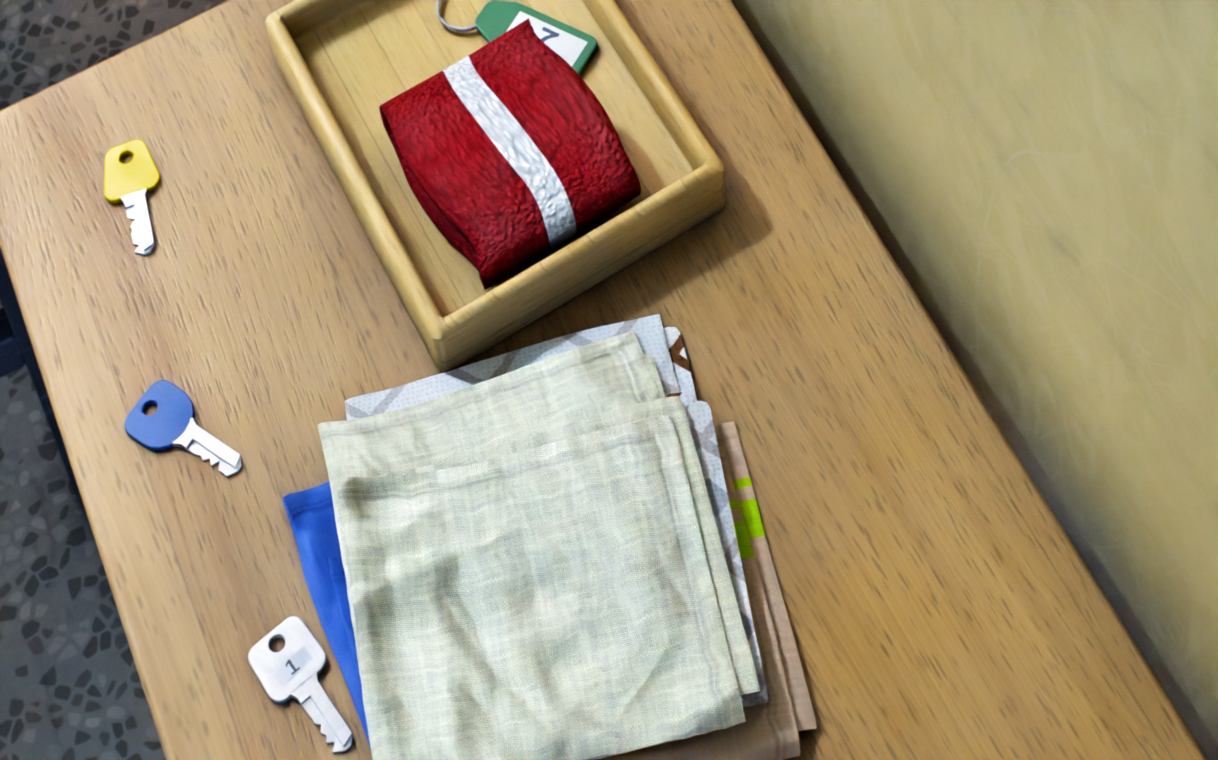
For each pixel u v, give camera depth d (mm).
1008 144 723
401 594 735
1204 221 616
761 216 833
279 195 863
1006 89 710
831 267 817
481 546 745
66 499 1878
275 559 772
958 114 753
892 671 724
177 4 2189
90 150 886
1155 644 743
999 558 743
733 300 813
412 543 746
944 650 727
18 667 1793
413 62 885
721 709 700
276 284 839
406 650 724
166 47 914
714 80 873
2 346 1691
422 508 755
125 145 883
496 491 757
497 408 786
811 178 841
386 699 712
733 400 789
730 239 829
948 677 721
